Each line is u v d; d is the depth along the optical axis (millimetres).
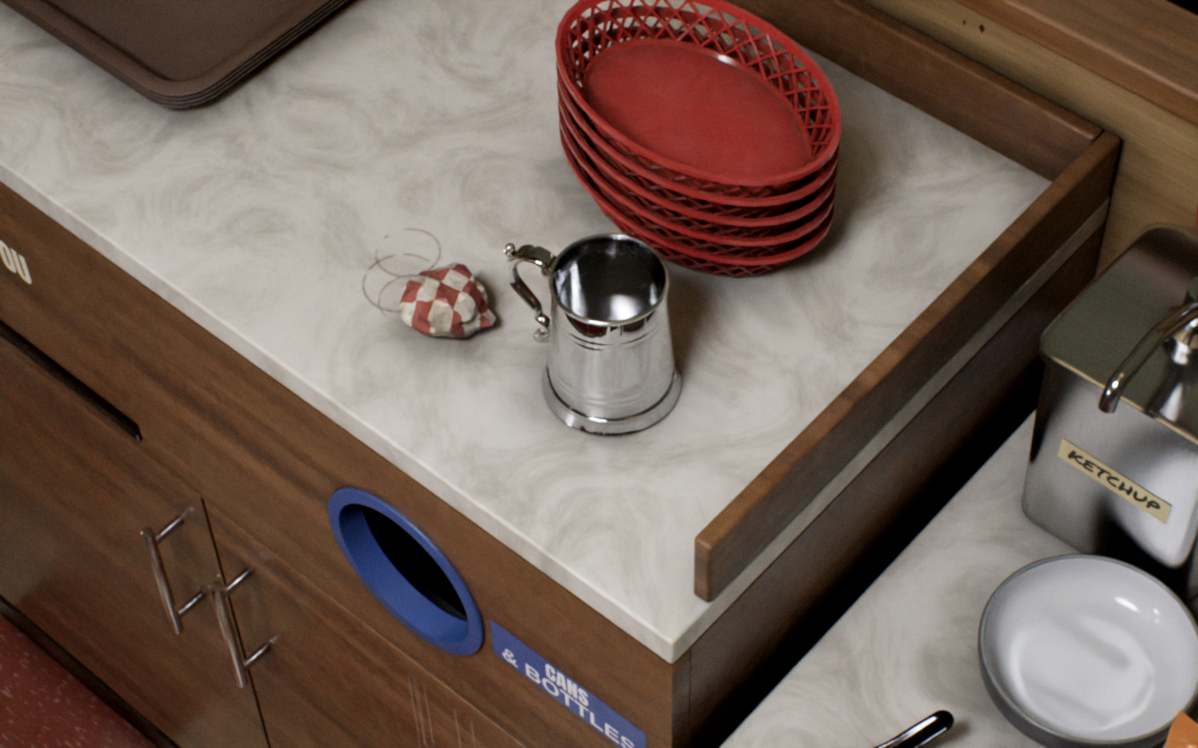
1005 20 1733
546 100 1889
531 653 1723
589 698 1699
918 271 1756
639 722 1664
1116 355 1626
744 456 1643
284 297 1753
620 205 1747
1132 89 1686
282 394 1746
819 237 1720
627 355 1601
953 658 1716
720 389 1684
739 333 1719
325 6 1928
